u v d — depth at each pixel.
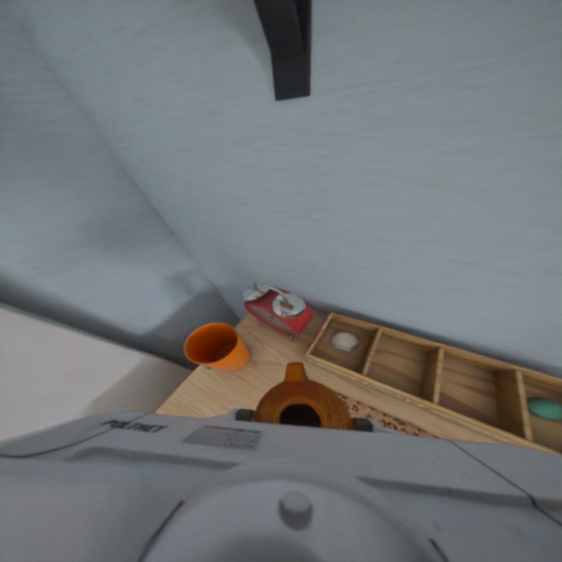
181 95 0.152
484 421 0.217
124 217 0.281
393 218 0.162
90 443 0.070
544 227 0.125
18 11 0.152
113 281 0.304
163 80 0.149
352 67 0.104
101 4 0.127
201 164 0.200
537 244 0.134
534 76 0.084
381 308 0.275
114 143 0.228
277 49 0.105
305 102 0.124
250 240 0.273
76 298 0.274
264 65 0.118
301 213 0.197
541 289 0.159
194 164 0.203
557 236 0.126
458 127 0.106
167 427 0.085
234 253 0.323
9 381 0.208
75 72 0.174
